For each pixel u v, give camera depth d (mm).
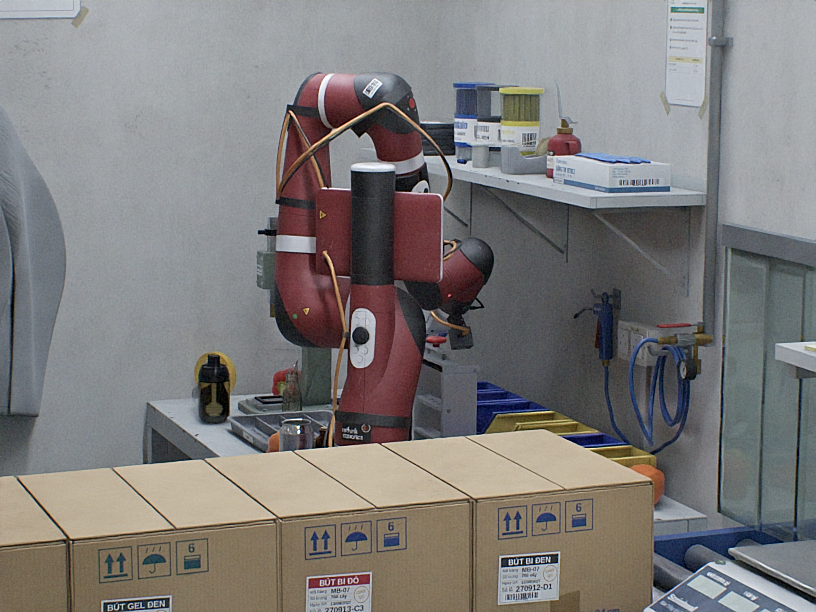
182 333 4825
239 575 2942
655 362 3967
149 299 4785
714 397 3793
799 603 2892
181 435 4504
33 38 4606
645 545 3176
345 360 4982
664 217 3943
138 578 2888
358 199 3756
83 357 4748
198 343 4843
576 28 4262
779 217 3556
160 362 4816
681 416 3839
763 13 3576
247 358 4892
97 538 2863
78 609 2863
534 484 3139
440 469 3239
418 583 3050
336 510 2991
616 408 4167
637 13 4009
